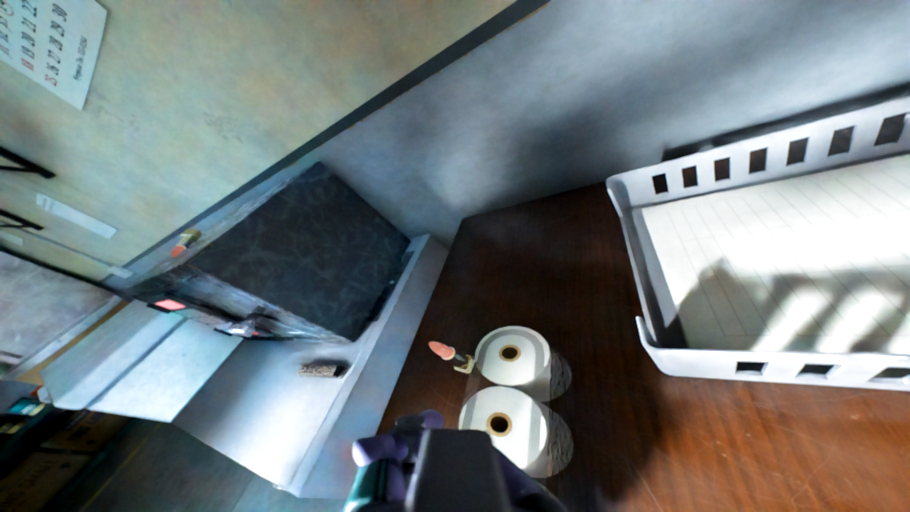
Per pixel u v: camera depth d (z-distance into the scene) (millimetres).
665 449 181
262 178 622
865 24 258
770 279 212
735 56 294
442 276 444
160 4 370
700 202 294
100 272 1651
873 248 195
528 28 311
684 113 347
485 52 338
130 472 1726
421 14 321
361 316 495
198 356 862
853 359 132
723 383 191
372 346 445
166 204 811
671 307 240
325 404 401
